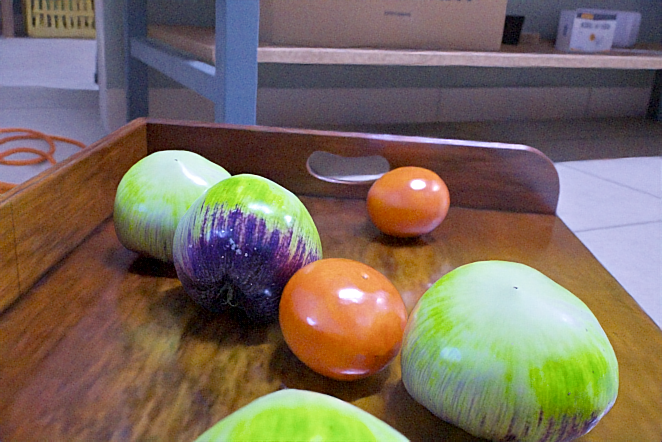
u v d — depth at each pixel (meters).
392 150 0.581
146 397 0.295
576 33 1.196
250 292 0.337
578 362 0.245
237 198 0.327
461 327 0.257
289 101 1.379
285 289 0.315
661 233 0.869
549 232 0.545
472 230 0.538
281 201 0.333
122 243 0.425
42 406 0.284
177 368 0.318
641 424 0.298
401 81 1.482
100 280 0.406
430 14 1.015
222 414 0.286
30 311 0.363
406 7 0.995
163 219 0.400
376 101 1.467
